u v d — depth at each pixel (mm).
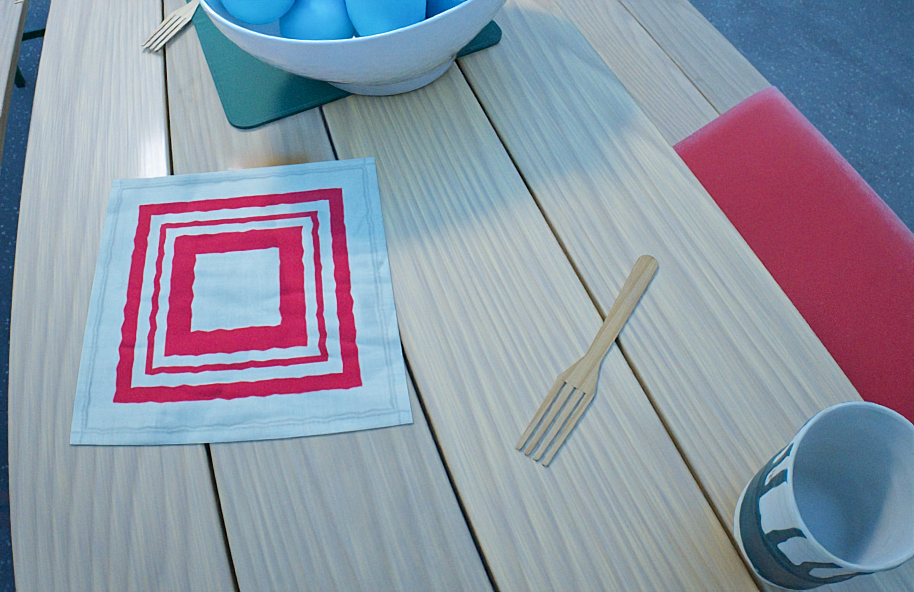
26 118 1519
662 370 357
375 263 419
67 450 304
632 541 278
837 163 734
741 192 759
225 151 494
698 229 439
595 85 557
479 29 526
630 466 311
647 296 399
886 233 653
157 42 587
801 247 695
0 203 1306
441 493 303
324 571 267
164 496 291
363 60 462
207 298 392
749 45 1780
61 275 397
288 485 303
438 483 307
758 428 322
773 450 310
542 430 330
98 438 312
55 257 408
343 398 345
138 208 446
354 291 402
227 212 447
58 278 395
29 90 1599
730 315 384
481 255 426
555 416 338
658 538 278
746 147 790
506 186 473
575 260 423
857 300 623
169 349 362
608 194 466
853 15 1893
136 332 369
